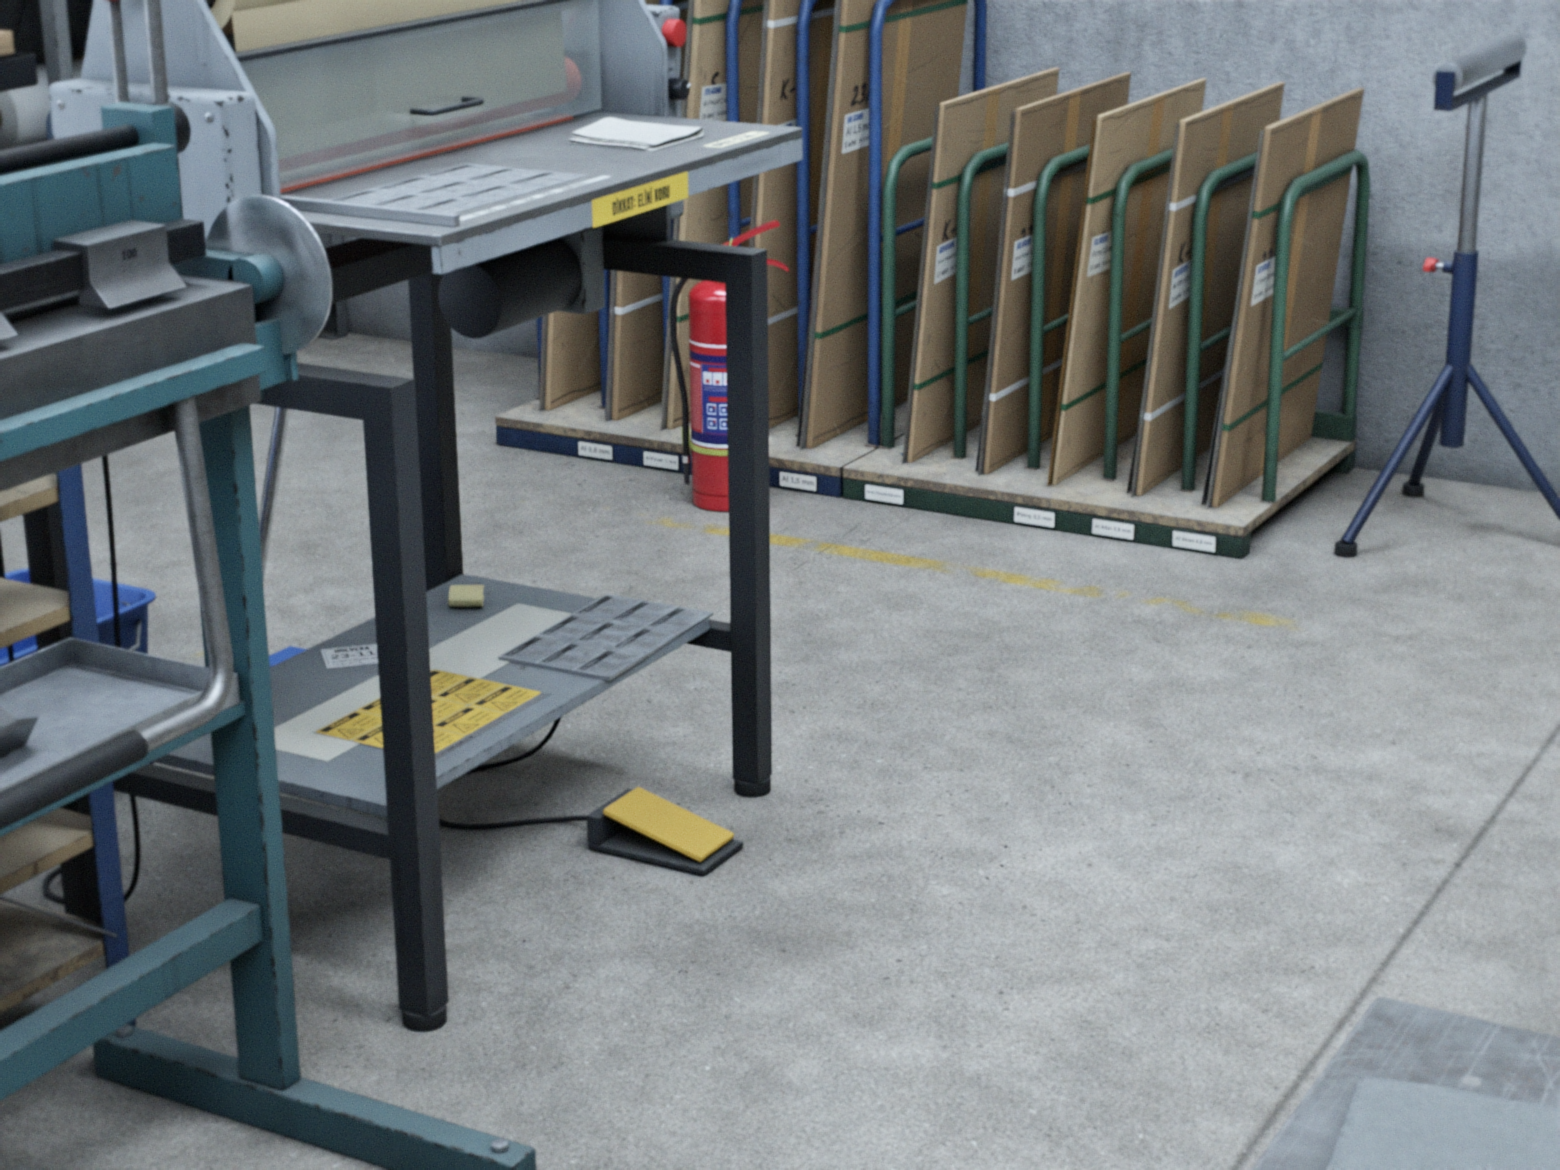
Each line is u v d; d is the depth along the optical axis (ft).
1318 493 15.847
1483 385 14.722
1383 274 15.914
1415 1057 3.719
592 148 10.155
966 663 13.145
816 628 13.654
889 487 15.641
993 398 15.422
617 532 15.239
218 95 8.642
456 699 10.518
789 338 16.554
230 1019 9.687
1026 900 10.575
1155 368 14.875
